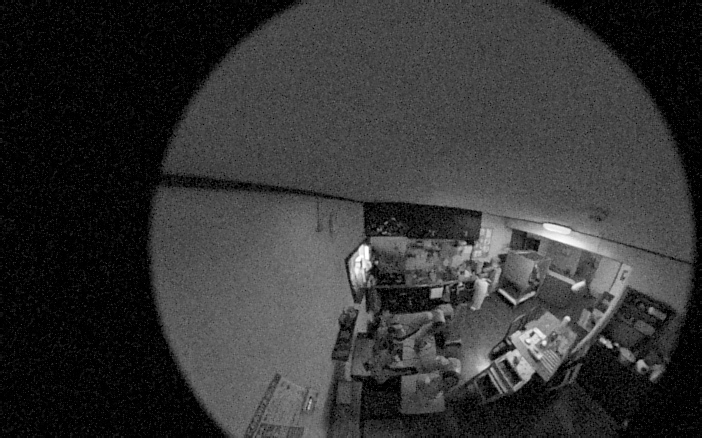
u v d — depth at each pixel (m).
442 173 0.355
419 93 0.062
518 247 4.088
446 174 0.361
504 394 0.464
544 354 0.680
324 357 0.411
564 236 1.396
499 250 3.412
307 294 0.463
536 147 0.098
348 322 0.828
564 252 3.409
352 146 0.163
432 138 0.157
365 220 1.987
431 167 0.308
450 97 0.065
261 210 0.186
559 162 0.097
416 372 0.455
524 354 0.816
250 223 0.145
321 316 0.548
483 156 0.191
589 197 0.125
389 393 0.624
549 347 0.721
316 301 0.537
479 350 1.546
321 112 0.059
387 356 0.585
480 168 0.259
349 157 0.209
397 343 1.472
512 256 2.680
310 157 0.154
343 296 0.973
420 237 2.371
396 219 1.956
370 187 0.612
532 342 0.936
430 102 0.075
